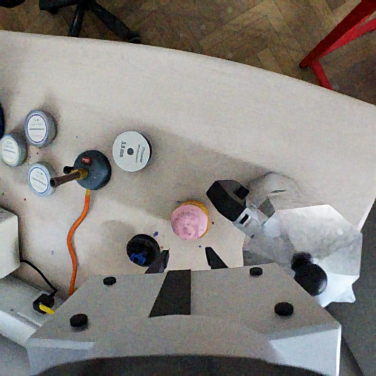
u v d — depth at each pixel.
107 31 1.106
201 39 1.032
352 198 0.324
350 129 0.301
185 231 0.333
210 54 1.044
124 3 1.051
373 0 0.421
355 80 0.933
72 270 0.476
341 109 0.297
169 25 1.042
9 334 0.440
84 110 0.377
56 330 0.062
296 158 0.328
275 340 0.055
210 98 0.333
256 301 0.074
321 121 0.308
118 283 0.098
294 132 0.320
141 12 1.049
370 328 0.581
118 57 0.343
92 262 0.456
